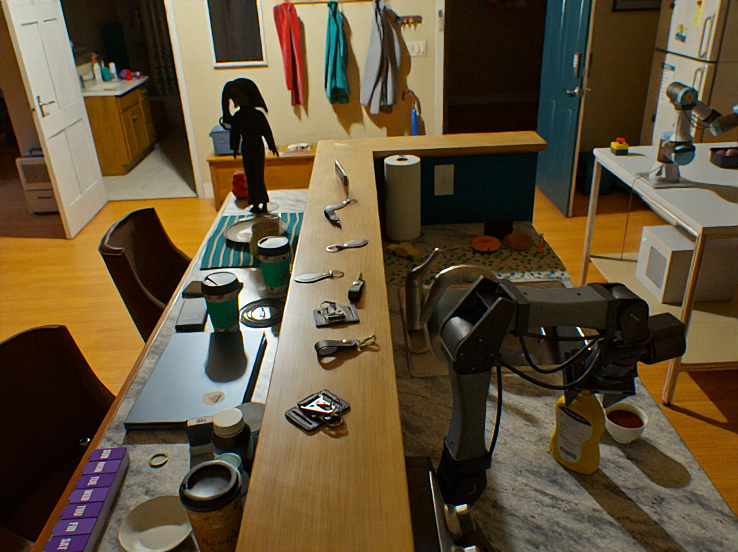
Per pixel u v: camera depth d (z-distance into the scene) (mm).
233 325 1448
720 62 3847
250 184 2174
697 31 3936
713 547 1027
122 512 981
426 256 2097
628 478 1170
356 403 919
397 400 922
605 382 1034
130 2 7820
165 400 1204
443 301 1887
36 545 930
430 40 5018
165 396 1216
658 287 3134
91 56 6618
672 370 2659
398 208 2142
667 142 2718
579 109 4429
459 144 2218
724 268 3037
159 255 2263
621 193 5218
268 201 2193
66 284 4088
